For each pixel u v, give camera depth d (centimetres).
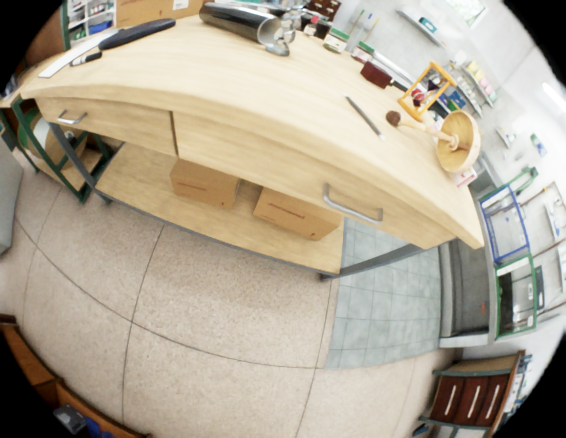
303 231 85.9
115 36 16.5
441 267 145.8
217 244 94.4
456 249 155.6
